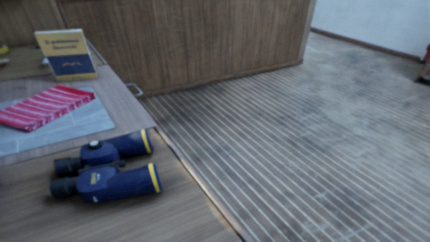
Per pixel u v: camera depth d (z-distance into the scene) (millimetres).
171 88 2439
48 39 865
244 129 1981
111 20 1860
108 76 1012
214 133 1936
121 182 496
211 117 2115
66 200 524
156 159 625
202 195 537
